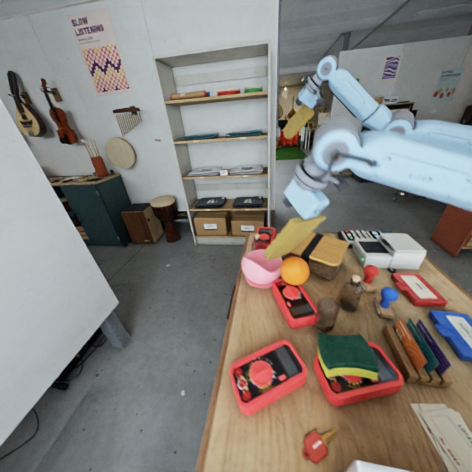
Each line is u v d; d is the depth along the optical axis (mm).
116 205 2378
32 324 820
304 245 614
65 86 2008
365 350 341
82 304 1038
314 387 352
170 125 1781
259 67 1707
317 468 271
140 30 1701
